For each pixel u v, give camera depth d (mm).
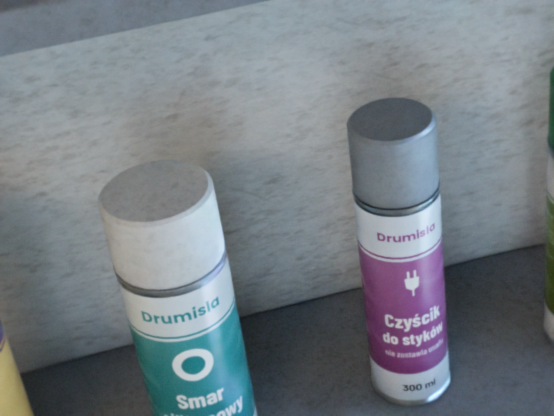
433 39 746
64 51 690
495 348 780
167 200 613
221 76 724
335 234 817
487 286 833
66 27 467
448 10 736
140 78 712
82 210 756
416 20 735
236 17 704
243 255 808
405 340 711
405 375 729
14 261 766
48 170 733
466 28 747
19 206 743
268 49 721
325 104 754
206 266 627
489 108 787
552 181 700
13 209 743
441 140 792
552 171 696
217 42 710
